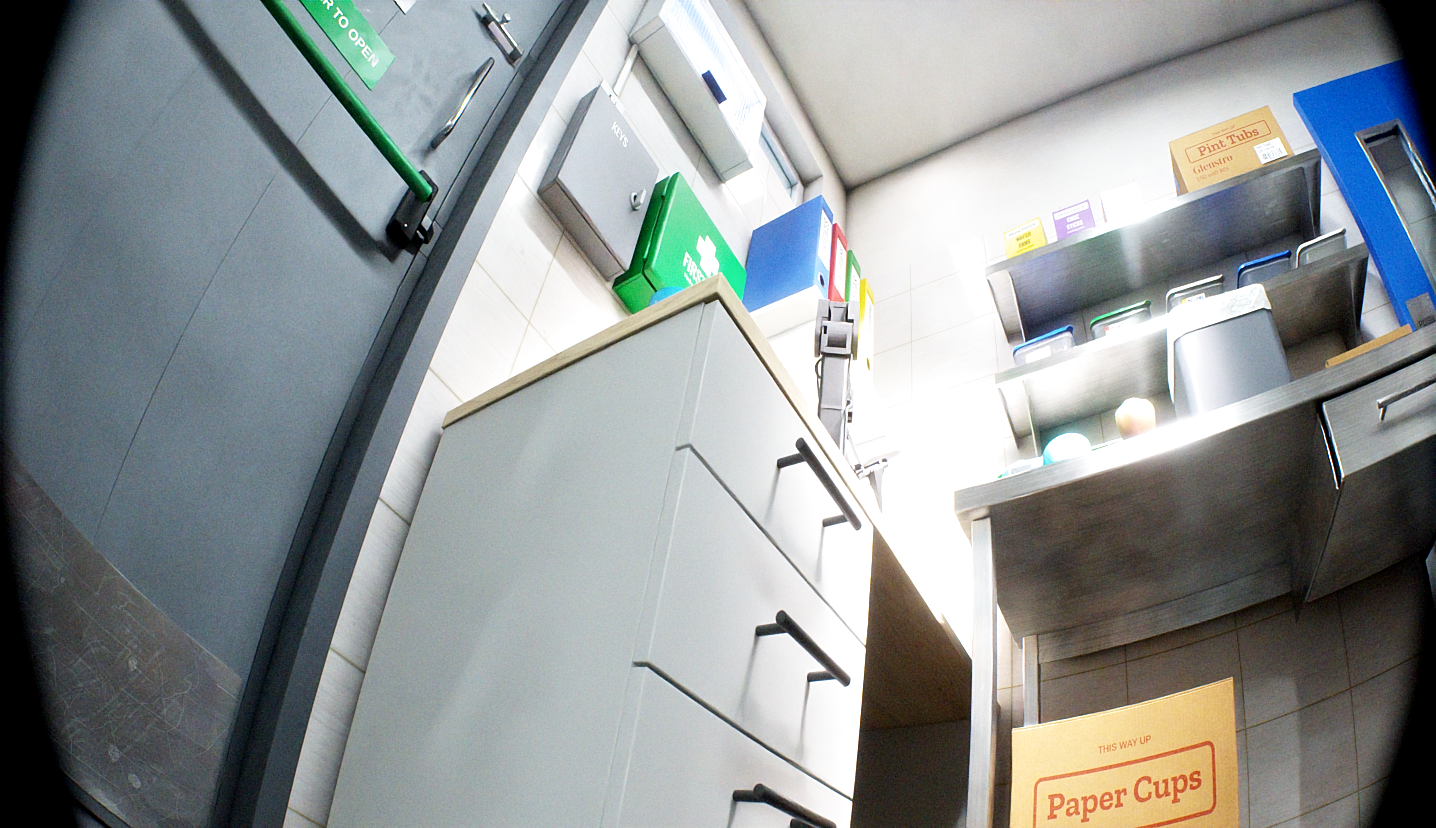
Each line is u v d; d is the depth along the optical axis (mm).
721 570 618
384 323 1084
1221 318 1050
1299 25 1645
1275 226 1428
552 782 503
